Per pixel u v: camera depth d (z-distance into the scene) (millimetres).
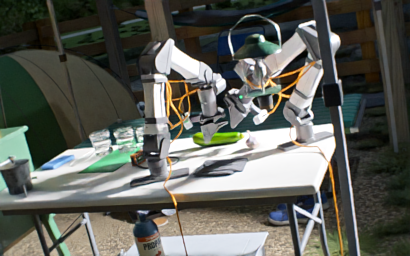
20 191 2061
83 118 5162
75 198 1896
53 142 4693
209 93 2092
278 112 3652
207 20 6136
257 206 3463
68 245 3435
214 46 12539
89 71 5587
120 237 3413
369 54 5990
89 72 5576
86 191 1943
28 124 4509
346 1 5882
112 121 5566
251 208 3452
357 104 3482
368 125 4627
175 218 3532
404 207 3033
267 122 3458
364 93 5665
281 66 1941
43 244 2184
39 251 3429
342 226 2911
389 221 2914
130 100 5967
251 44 1642
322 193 3233
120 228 3544
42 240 2180
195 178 1853
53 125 4766
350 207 1513
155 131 1872
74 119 5043
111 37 6638
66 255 2605
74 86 5260
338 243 2769
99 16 6609
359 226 2934
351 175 3638
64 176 2175
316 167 1727
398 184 3291
